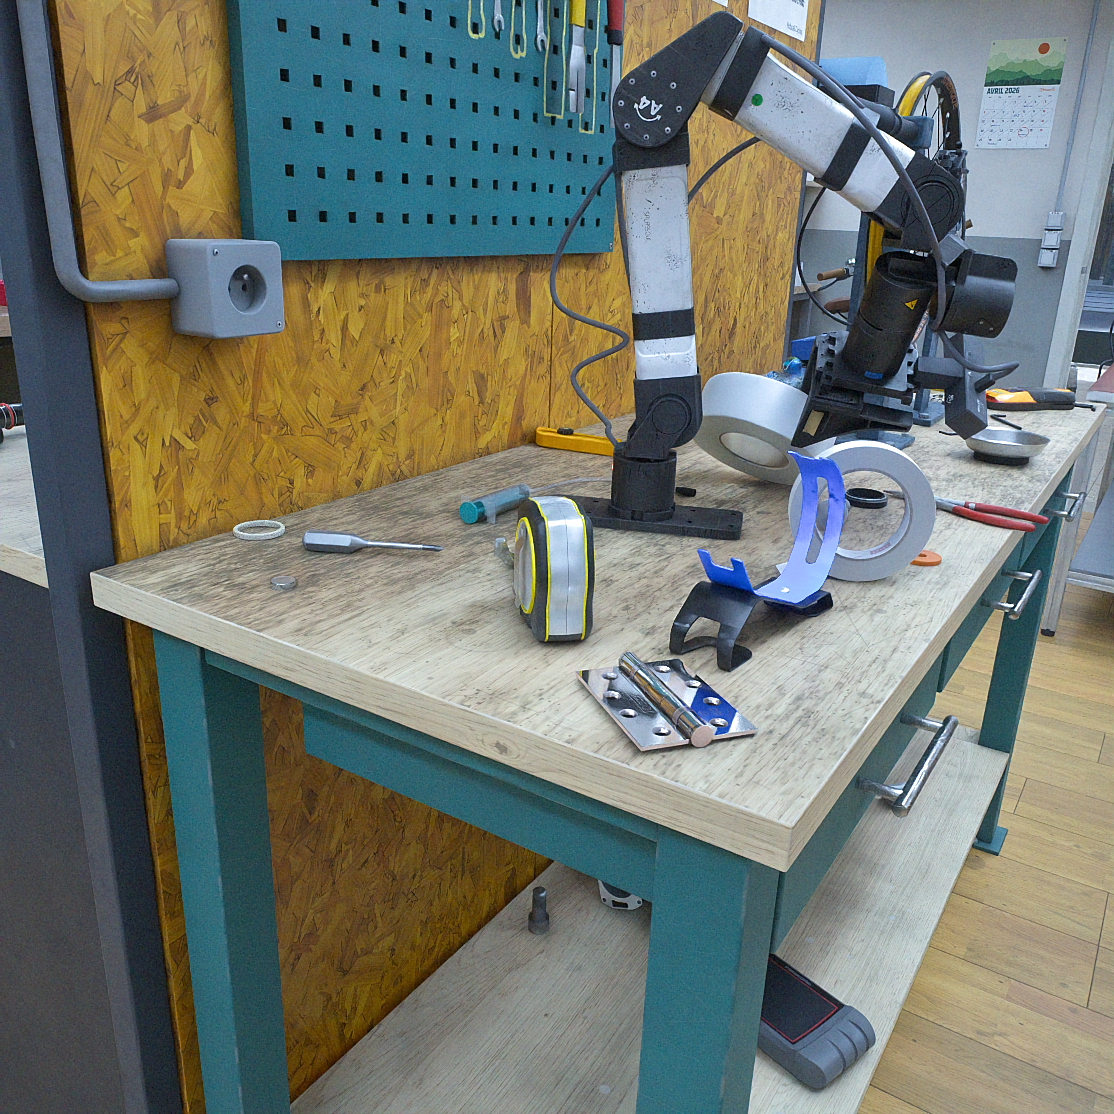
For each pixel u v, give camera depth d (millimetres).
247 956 927
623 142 847
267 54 827
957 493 1139
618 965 1351
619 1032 1241
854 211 4635
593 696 629
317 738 860
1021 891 1881
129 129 757
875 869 1572
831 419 979
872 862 1589
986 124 4246
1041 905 1844
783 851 510
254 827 899
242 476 919
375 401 1048
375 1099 1135
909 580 855
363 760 834
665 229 876
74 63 712
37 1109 1181
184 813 879
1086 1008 1606
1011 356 4433
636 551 902
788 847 509
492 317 1188
